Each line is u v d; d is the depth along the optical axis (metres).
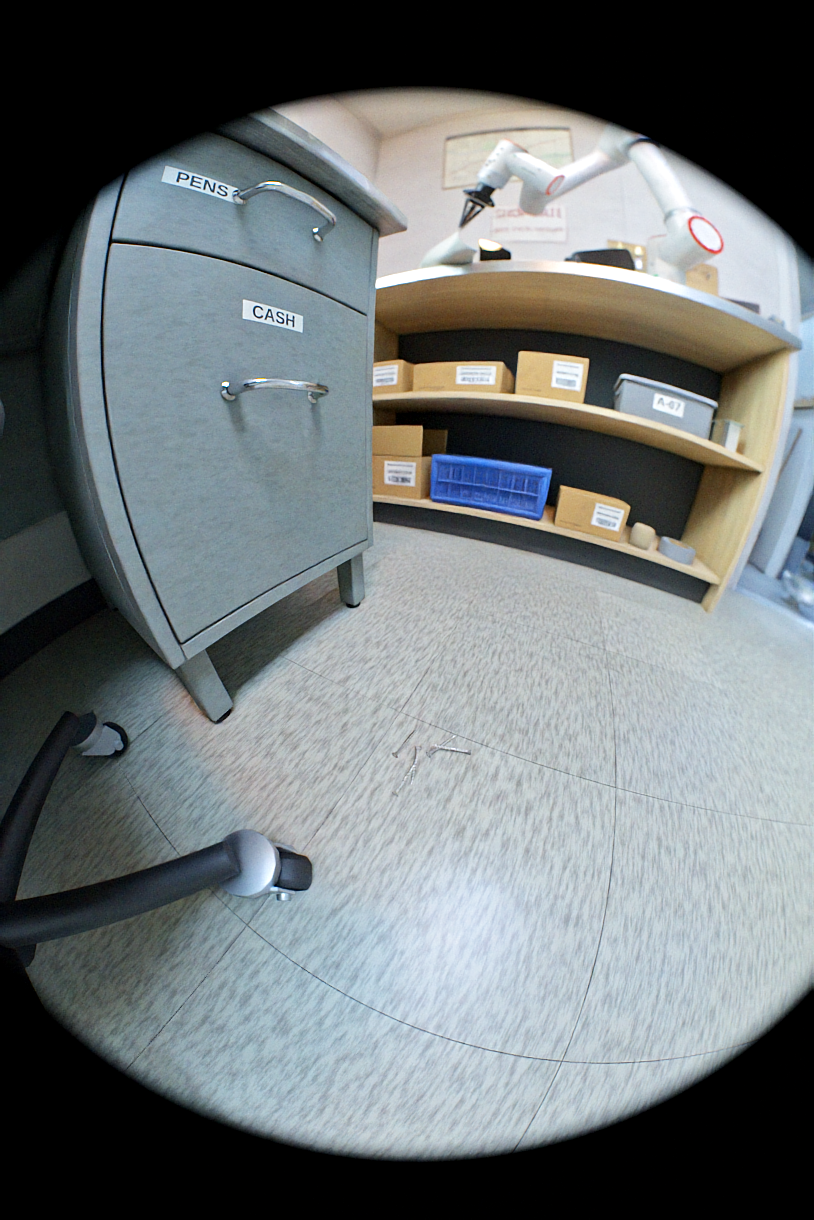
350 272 0.219
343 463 0.382
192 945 0.118
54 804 0.162
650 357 0.621
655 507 0.922
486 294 0.562
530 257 0.571
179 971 0.092
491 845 0.237
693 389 0.601
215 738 0.313
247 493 0.263
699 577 0.652
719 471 0.630
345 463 0.386
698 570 0.654
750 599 0.839
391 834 0.246
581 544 0.841
